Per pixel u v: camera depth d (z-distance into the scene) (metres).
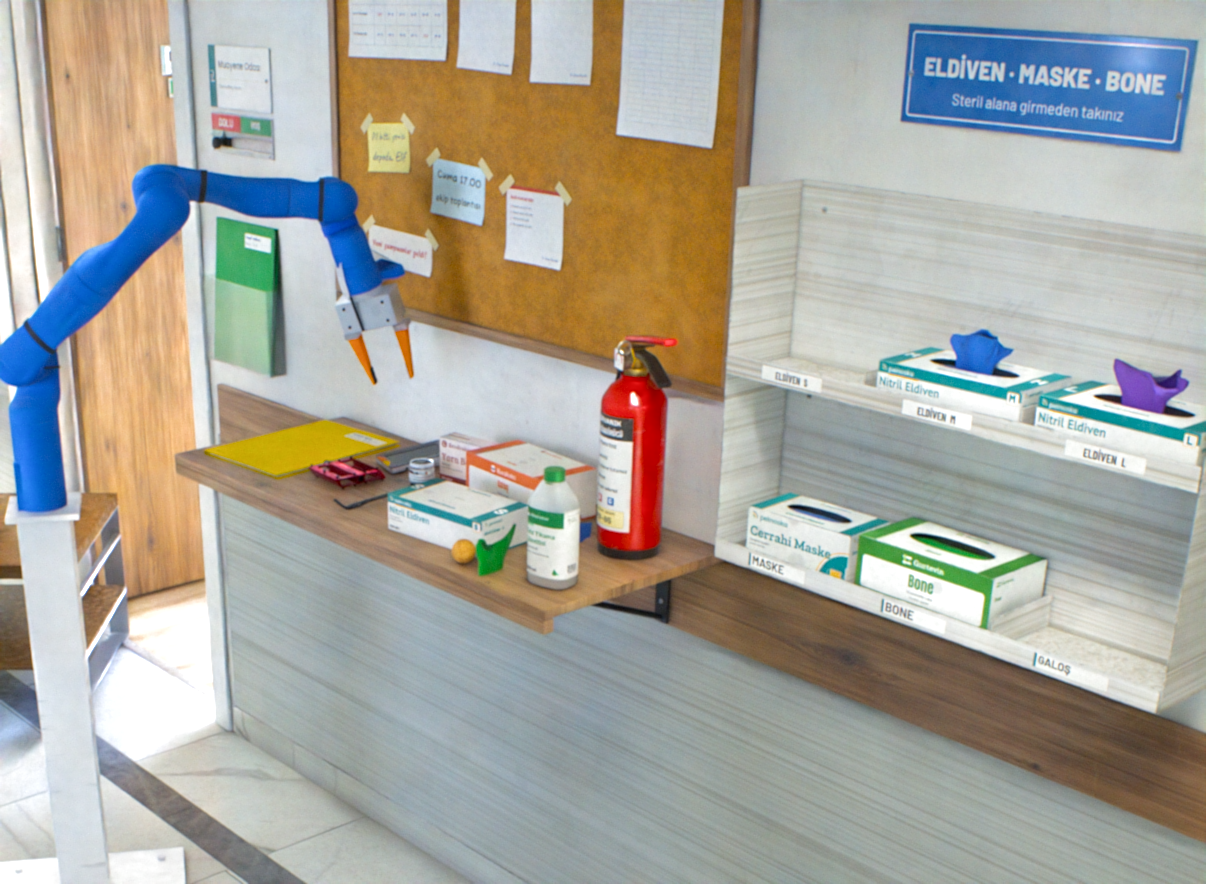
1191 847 2.250
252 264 3.656
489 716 3.448
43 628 3.244
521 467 2.912
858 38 2.313
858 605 2.411
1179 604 2.015
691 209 2.632
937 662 2.490
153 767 4.174
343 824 3.900
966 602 2.272
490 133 2.949
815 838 2.810
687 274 2.677
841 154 2.391
